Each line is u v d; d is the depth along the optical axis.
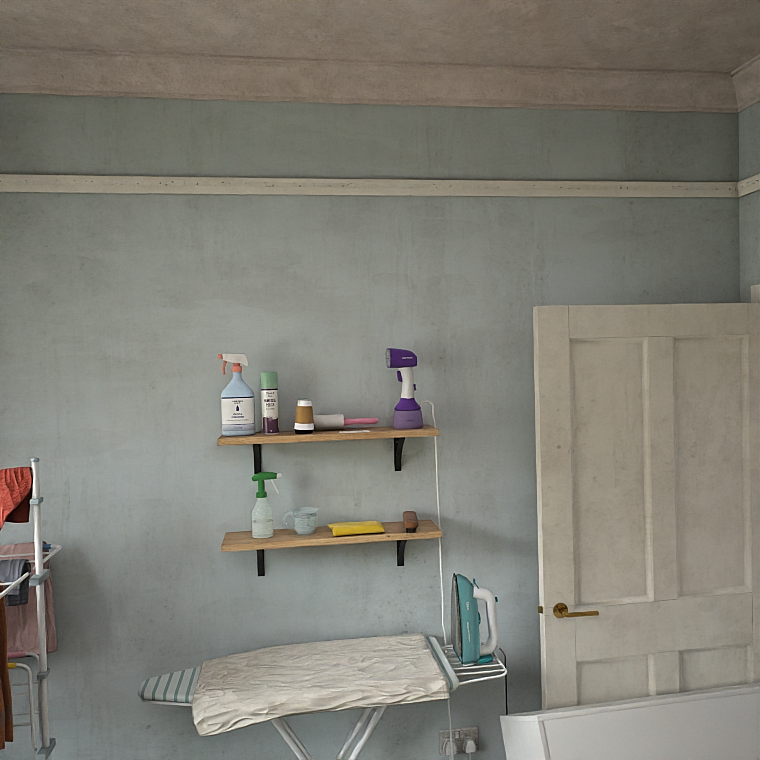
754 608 2.401
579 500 2.286
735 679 2.408
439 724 2.448
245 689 2.017
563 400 2.255
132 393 2.266
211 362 2.301
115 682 2.282
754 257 2.492
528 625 2.487
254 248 2.312
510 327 2.449
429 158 2.391
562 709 2.141
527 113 2.439
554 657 2.271
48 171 2.212
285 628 2.360
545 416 2.245
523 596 2.482
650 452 2.317
